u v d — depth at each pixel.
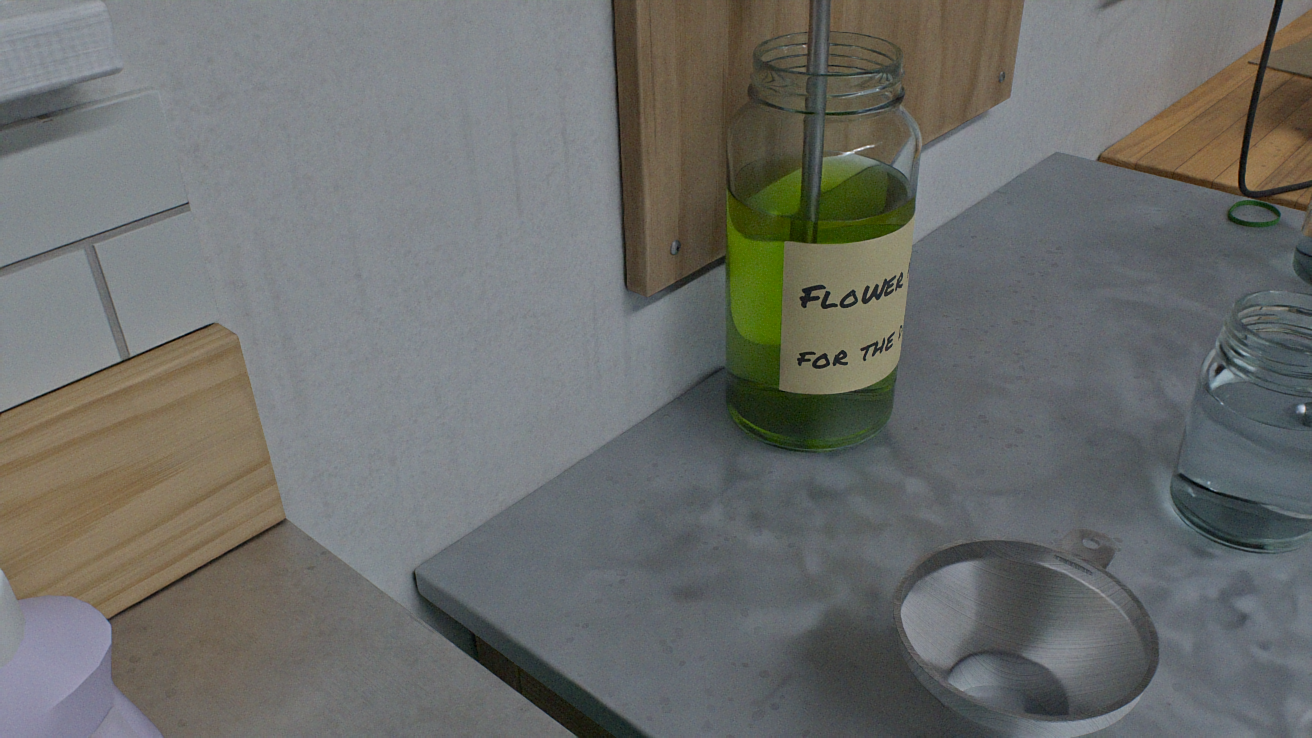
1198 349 0.799
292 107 0.475
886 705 0.536
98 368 0.442
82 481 0.439
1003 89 0.941
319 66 0.478
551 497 0.675
